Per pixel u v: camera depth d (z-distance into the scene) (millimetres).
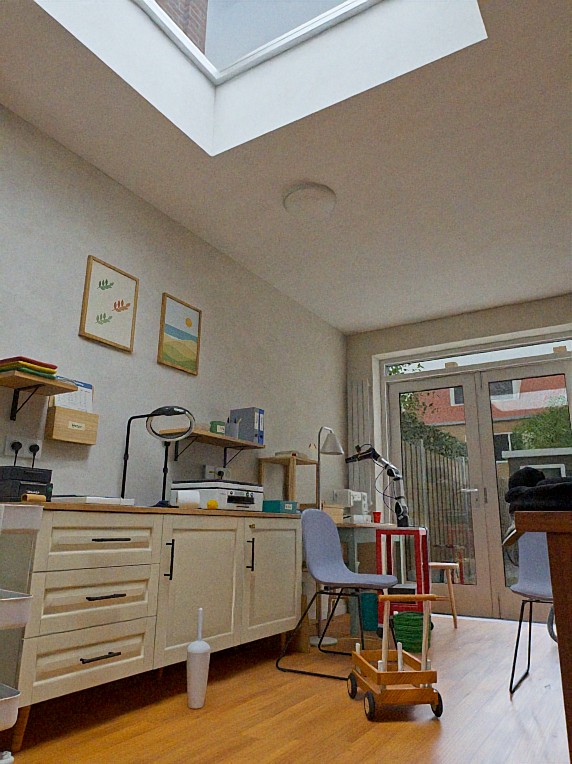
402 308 4811
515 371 4809
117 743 1866
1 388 2346
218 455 3540
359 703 2317
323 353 5017
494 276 4182
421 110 2527
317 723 2076
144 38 2516
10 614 1577
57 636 1889
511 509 1188
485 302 4664
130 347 2977
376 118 2579
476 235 3600
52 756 1756
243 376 3889
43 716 2120
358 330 5359
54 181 2712
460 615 4615
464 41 2200
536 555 2836
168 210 3351
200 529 2581
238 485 3023
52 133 2701
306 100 2587
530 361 4704
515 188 3098
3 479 2082
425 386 5212
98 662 2021
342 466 5063
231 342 3816
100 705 2256
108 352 2870
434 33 2286
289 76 2684
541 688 2563
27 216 2558
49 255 2634
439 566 4191
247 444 3464
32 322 2512
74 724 2039
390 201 3234
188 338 3405
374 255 3878
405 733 1984
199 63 2819
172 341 3277
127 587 2175
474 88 2397
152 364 3134
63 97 2472
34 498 2022
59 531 1952
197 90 2821
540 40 2159
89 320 2770
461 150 2792
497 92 2418
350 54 2506
